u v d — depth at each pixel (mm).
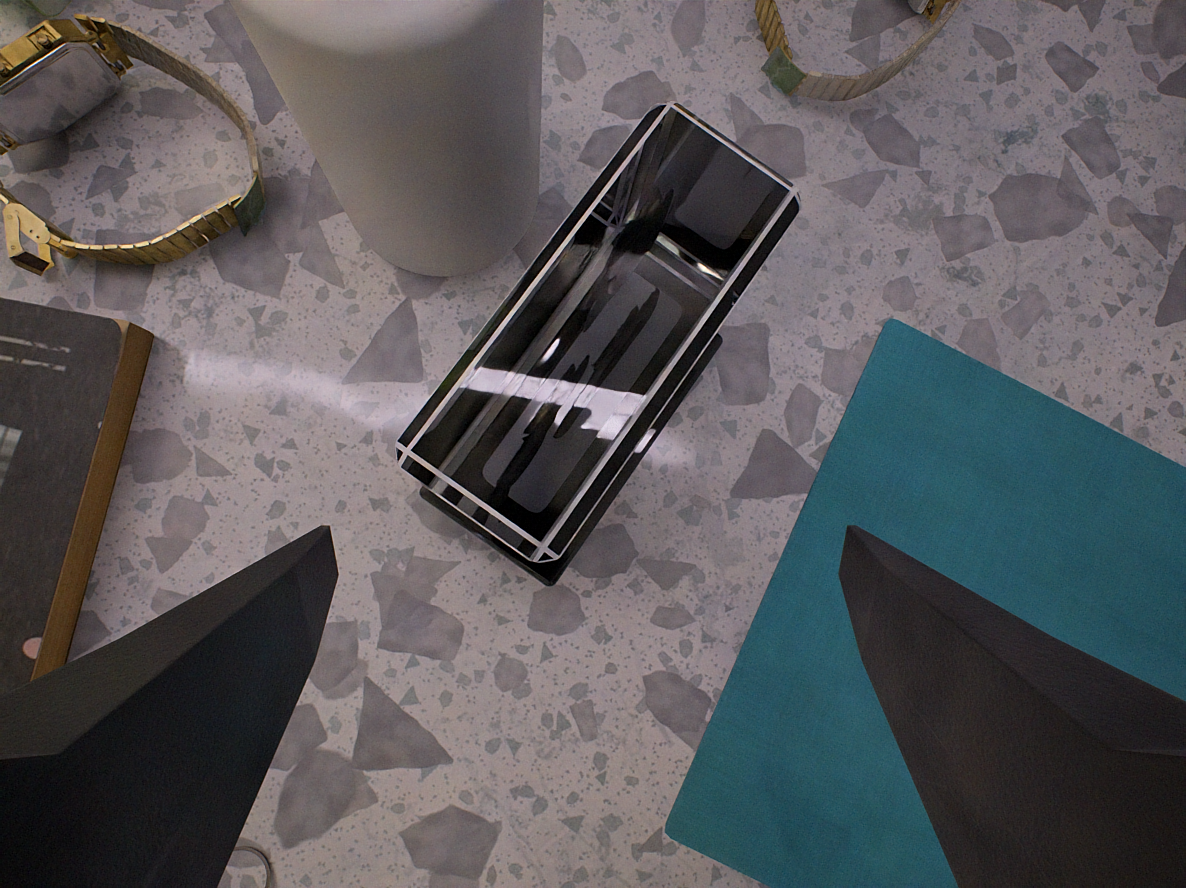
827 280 279
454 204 212
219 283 258
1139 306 289
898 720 108
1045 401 279
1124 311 288
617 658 253
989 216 289
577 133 278
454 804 242
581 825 245
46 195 257
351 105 163
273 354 256
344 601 247
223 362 254
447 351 262
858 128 289
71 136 260
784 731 254
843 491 267
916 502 269
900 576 106
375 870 237
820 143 286
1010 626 92
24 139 247
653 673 253
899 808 254
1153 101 302
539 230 271
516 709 248
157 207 260
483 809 243
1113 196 295
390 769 242
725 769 250
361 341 260
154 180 261
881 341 276
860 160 287
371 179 197
